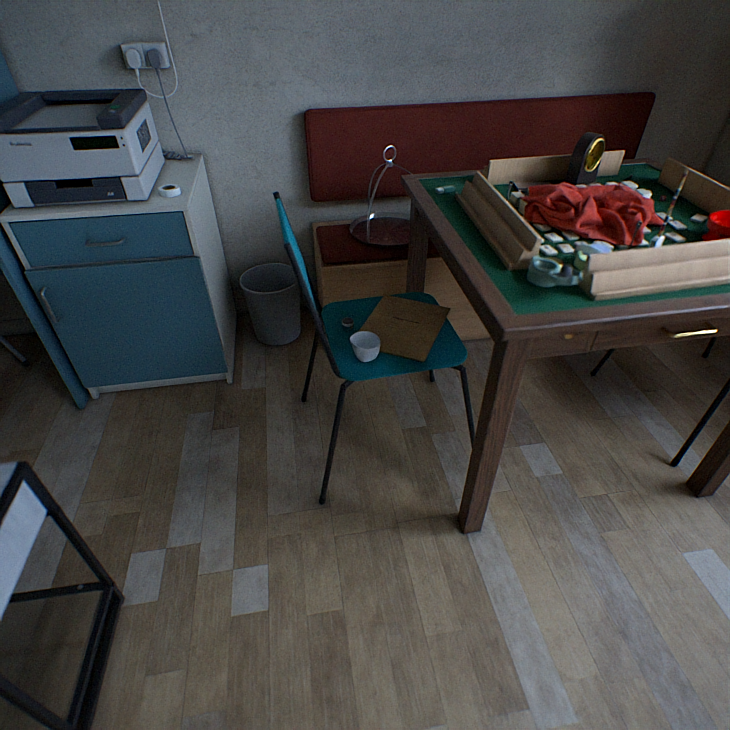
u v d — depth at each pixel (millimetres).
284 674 1127
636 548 1362
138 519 1442
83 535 1404
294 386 1888
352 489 1518
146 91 1631
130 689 1108
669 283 993
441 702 1084
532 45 1783
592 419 1742
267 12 1593
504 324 898
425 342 1351
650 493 1501
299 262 1142
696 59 1913
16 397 1851
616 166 1495
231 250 2092
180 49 1617
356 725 1052
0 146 1305
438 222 1250
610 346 1021
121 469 1585
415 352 1316
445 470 1572
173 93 1661
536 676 1122
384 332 1388
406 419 1748
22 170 1349
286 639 1185
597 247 1065
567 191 1221
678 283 981
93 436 1696
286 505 1475
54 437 1694
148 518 1445
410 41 1710
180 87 1685
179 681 1119
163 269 1536
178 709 1078
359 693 1097
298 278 1059
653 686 1107
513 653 1158
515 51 1786
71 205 1435
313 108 1794
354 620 1217
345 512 1454
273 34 1633
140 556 1353
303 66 1705
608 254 961
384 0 1624
